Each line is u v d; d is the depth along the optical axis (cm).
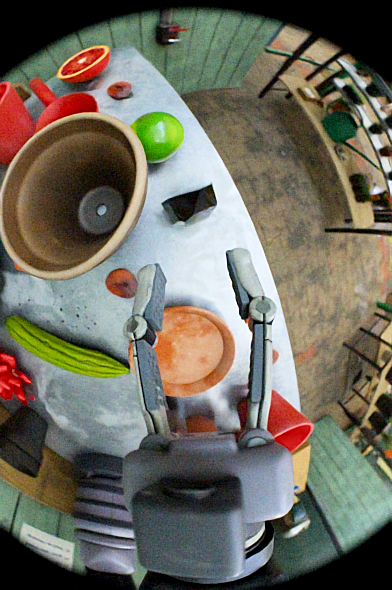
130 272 18.8
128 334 7.8
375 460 240.1
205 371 23.6
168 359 22.3
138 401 24.6
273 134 84.3
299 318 127.4
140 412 25.4
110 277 18.2
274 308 7.1
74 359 17.8
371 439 128.9
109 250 9.3
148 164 16.0
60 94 9.4
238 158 89.1
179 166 16.5
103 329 20.7
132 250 18.6
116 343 21.4
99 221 16.6
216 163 16.8
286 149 88.5
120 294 19.0
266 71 60.1
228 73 51.4
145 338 8.1
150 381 6.6
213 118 78.1
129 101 12.5
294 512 12.8
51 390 22.4
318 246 112.4
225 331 20.9
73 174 11.8
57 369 21.4
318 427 179.0
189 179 17.1
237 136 83.8
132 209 8.8
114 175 13.5
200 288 20.8
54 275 9.1
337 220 108.1
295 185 97.4
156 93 12.6
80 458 26.8
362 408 229.5
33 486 15.1
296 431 22.1
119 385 23.3
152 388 6.4
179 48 26.4
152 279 9.5
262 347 6.4
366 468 84.0
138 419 25.9
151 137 11.2
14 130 7.3
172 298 20.7
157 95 12.7
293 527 36.4
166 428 5.9
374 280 131.9
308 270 116.7
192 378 23.7
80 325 20.1
